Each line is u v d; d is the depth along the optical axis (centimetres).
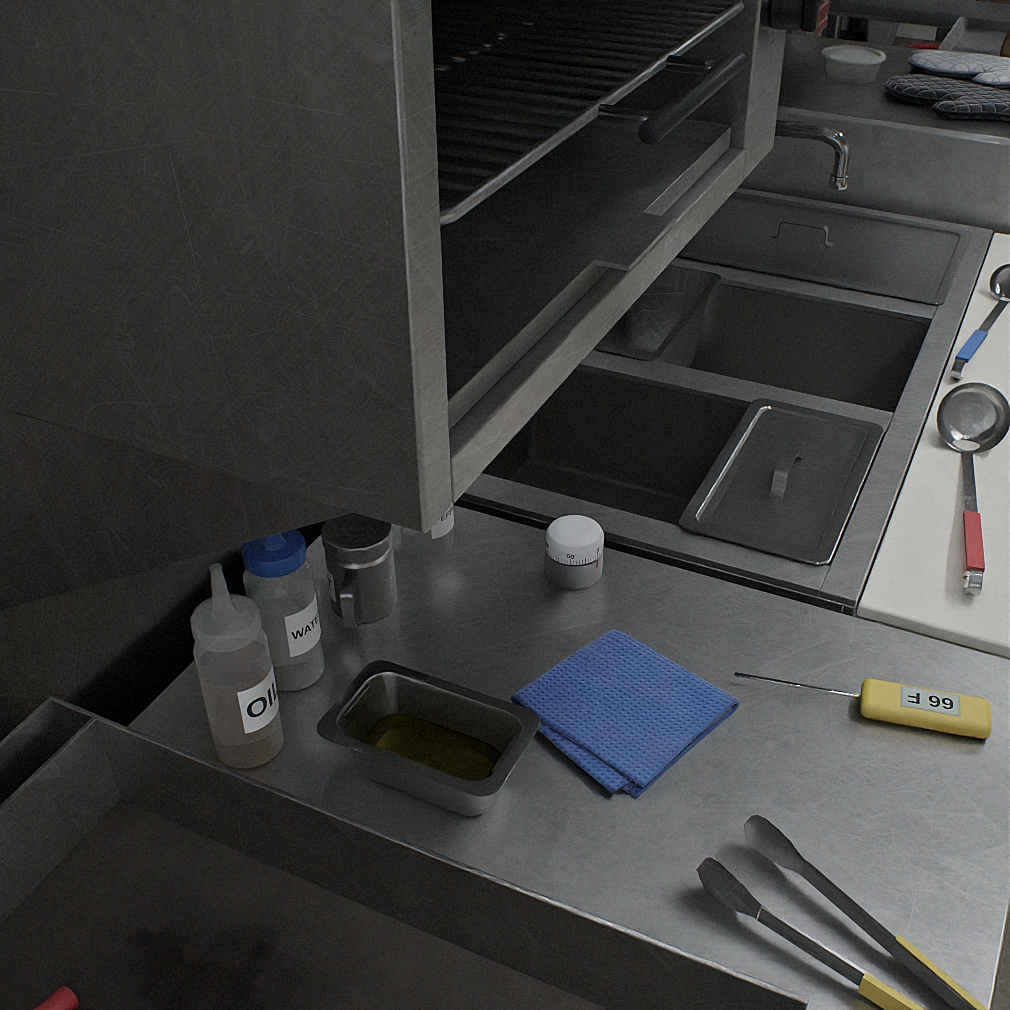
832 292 186.1
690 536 134.6
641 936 80.9
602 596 126.2
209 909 94.7
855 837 99.8
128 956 91.1
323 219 53.1
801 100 220.7
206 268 57.9
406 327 54.3
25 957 91.0
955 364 161.7
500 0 92.1
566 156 97.9
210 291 58.6
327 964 90.6
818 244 201.6
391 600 123.5
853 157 213.5
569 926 83.7
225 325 59.4
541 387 70.5
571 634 121.4
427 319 55.1
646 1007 85.0
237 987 89.0
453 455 61.8
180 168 55.3
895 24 646.3
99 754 99.9
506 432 67.3
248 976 89.7
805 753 107.7
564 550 124.1
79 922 93.7
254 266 56.5
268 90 50.7
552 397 173.2
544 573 129.5
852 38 668.8
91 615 109.0
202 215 56.2
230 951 91.5
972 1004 84.7
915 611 124.2
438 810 102.9
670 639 120.6
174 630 121.4
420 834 100.8
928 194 211.0
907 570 129.8
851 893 95.2
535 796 104.1
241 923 93.6
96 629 110.1
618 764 105.3
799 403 158.3
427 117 50.4
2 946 91.8
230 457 64.6
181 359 62.2
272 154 52.5
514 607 124.9
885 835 99.9
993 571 129.4
